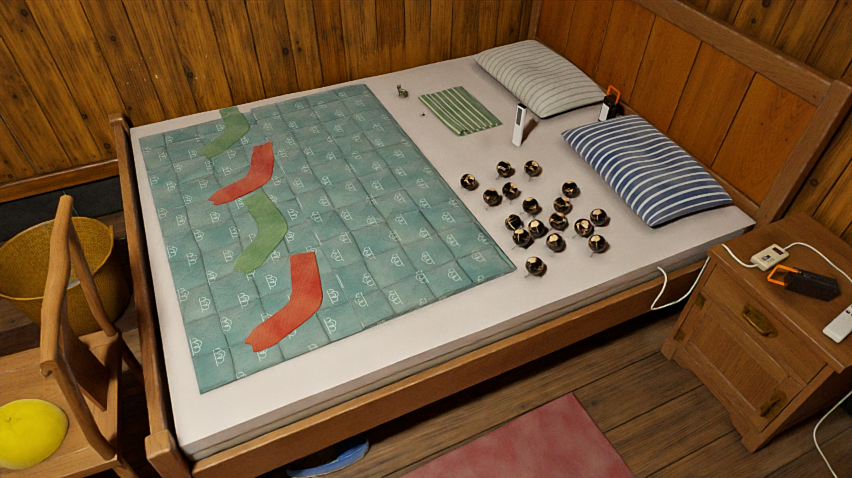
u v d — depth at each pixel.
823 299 1.567
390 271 1.717
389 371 1.546
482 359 1.676
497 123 2.336
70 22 2.026
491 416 1.913
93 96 2.225
